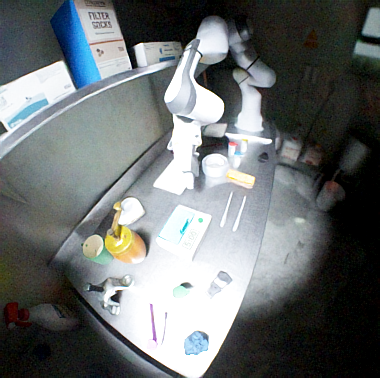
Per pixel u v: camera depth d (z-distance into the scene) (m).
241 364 0.617
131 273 0.421
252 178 0.570
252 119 0.761
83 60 0.219
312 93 1.037
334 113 1.064
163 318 0.303
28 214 0.317
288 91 1.236
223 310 0.313
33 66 0.202
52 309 0.296
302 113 1.318
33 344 0.274
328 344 0.501
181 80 0.299
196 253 0.430
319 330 0.599
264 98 0.940
